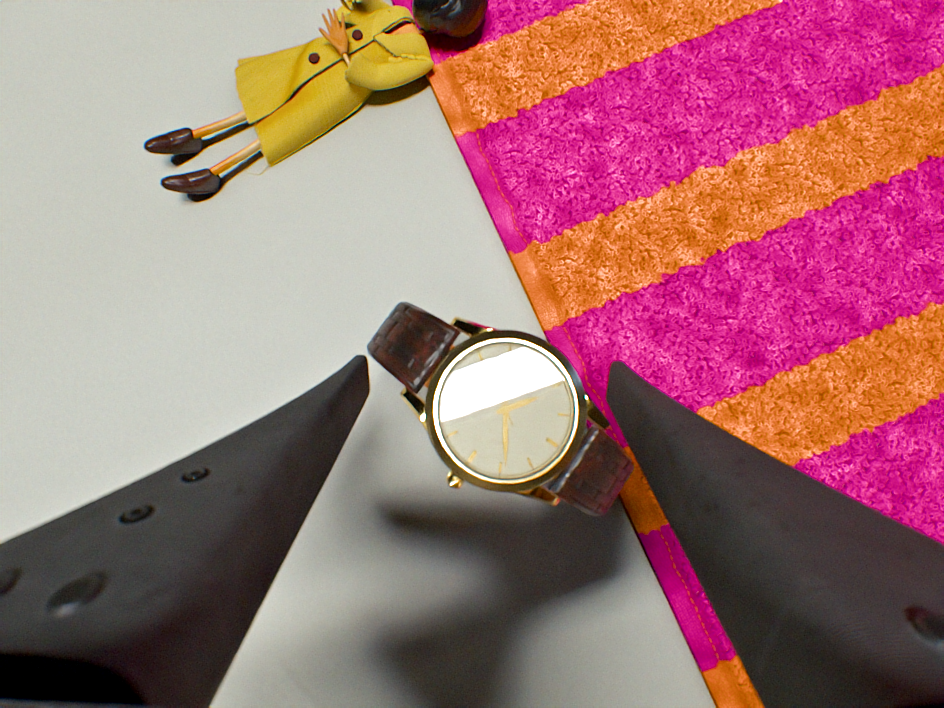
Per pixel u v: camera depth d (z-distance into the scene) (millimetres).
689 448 79
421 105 173
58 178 171
